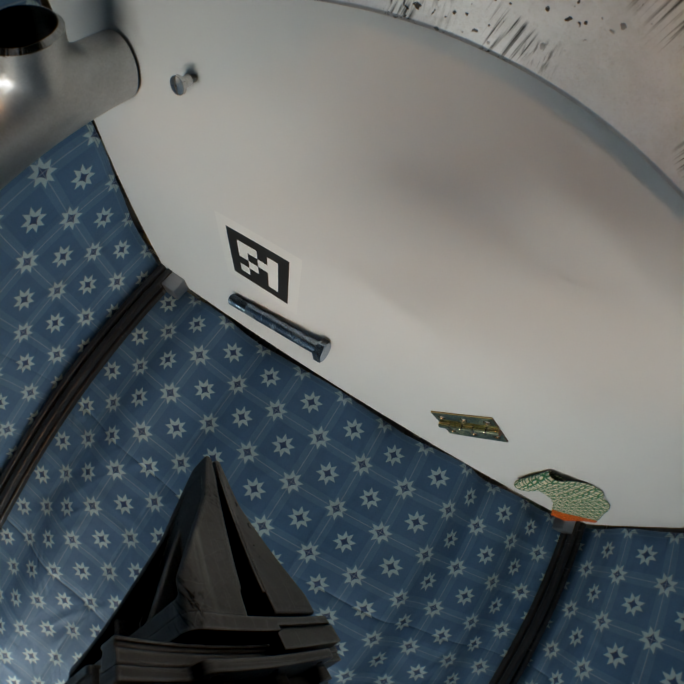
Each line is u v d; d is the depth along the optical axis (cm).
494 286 14.4
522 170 9.1
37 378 30.5
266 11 8.1
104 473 33.3
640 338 10.5
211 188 20.7
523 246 11.7
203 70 11.8
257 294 32.0
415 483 39.6
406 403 33.6
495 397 22.4
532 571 34.8
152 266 44.0
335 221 17.2
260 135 14.4
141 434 36.9
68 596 24.6
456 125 9.2
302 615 7.7
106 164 25.3
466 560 36.0
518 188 9.8
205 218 24.9
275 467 37.8
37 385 30.7
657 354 10.2
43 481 30.7
